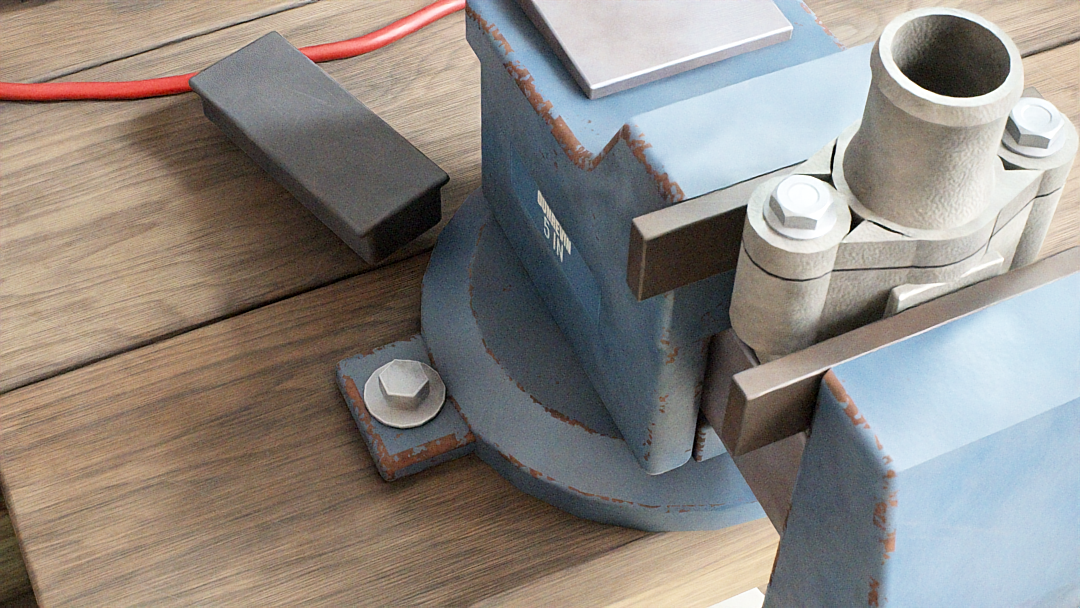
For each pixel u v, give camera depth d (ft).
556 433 1.874
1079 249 1.413
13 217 2.146
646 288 1.463
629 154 1.494
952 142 1.262
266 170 2.140
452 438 1.907
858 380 1.325
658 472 1.816
